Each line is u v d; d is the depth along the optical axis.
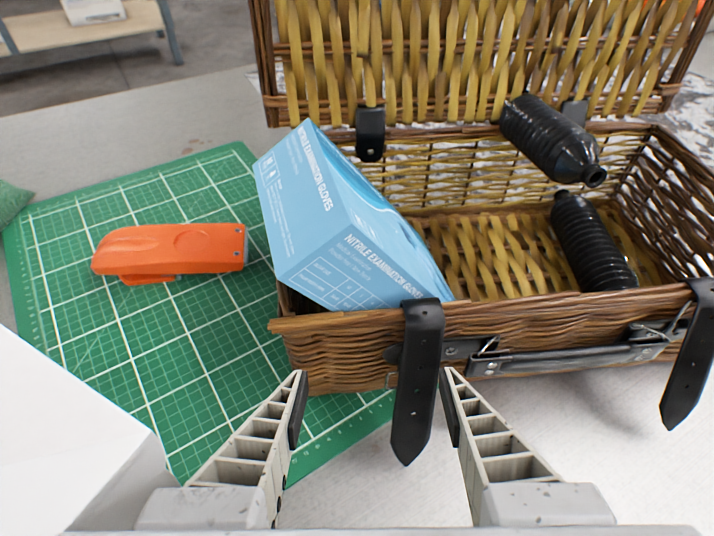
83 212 0.514
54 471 0.100
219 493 0.103
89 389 0.112
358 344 0.307
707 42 0.915
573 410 0.367
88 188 0.544
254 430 0.138
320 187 0.269
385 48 0.384
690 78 0.795
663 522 0.312
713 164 0.613
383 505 0.316
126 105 0.689
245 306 0.428
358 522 0.308
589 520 0.095
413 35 0.378
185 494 0.103
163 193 0.541
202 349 0.395
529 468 0.119
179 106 0.690
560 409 0.368
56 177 0.563
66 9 2.479
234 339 0.403
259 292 0.440
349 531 0.085
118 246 0.423
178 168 0.576
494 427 0.137
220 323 0.414
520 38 0.389
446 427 0.355
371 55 0.386
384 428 0.353
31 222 0.501
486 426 0.136
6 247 0.474
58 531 0.093
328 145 0.315
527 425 0.358
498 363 0.308
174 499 0.102
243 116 0.674
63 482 0.099
